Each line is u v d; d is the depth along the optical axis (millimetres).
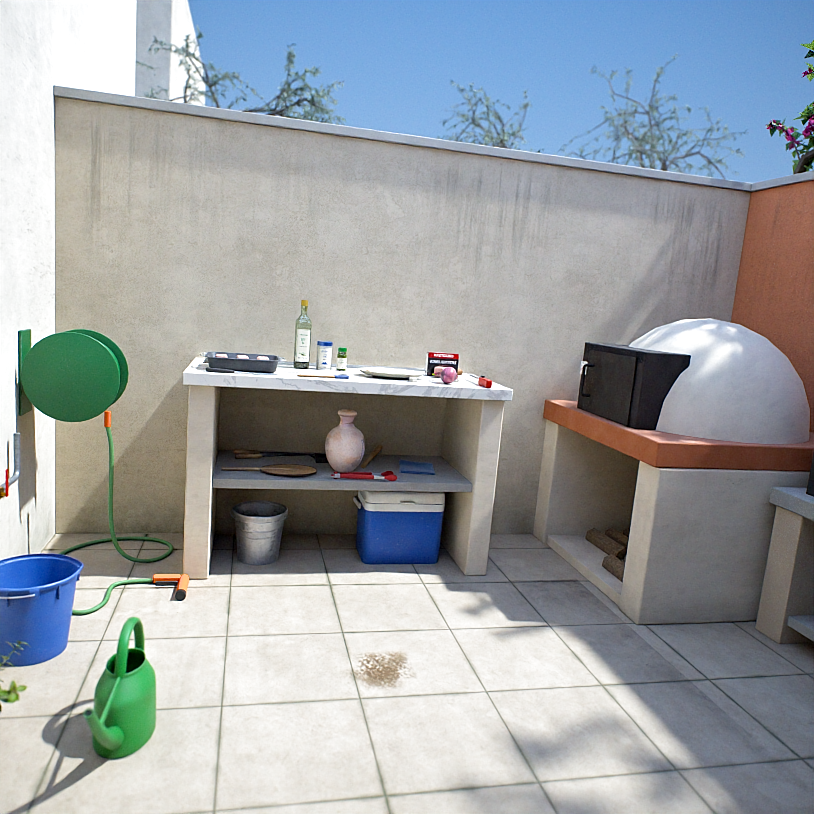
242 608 2509
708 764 1835
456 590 2823
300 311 3144
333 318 3183
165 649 2185
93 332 2661
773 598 2608
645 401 2740
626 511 3551
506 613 2647
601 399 3007
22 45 2381
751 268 3519
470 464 2975
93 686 1957
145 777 1616
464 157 3186
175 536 3165
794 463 2662
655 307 3538
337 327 3195
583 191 3342
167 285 2998
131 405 3053
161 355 3044
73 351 2482
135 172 2892
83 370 2500
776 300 3342
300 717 1893
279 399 3194
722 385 2682
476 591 2829
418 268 3230
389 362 3279
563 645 2429
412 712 1959
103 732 1519
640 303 3516
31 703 1857
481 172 3216
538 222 3320
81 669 2036
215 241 3010
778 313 3325
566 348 3469
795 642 2589
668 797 1695
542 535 3488
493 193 3246
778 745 1946
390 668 2181
